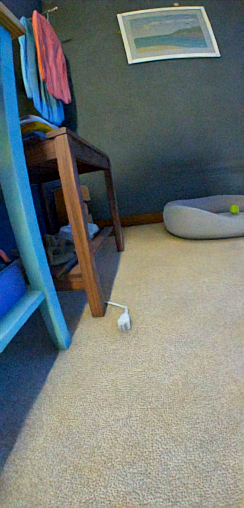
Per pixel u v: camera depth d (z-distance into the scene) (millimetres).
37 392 334
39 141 421
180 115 1314
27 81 790
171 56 1127
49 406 302
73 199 455
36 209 1111
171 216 1103
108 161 934
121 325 484
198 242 1011
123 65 1228
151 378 338
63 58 1065
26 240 361
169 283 672
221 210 1338
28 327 553
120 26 1074
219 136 1316
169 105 1299
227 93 1177
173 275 721
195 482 149
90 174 1581
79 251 497
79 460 204
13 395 326
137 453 207
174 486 151
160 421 251
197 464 173
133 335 465
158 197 1562
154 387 317
